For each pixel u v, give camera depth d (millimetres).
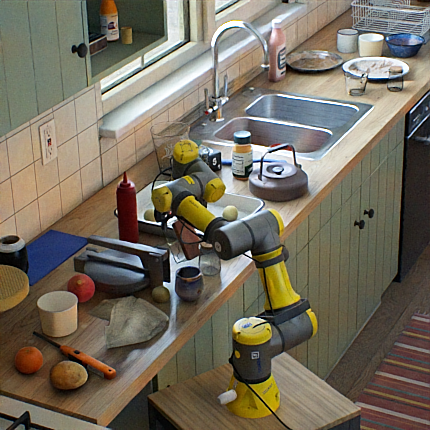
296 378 2770
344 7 5089
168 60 3810
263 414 2632
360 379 4134
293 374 2786
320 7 4831
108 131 3410
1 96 2463
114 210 3247
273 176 3380
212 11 3983
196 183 2741
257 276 3210
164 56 3837
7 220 3072
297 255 3470
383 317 4511
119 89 3566
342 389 4081
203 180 2755
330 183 3500
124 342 2683
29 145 3102
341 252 3841
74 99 3260
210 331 2987
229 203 3328
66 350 2651
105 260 2963
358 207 3919
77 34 2684
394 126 4127
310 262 3583
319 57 4532
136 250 2898
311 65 4452
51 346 2700
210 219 2631
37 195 3179
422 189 4581
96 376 2582
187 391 2734
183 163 2796
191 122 3945
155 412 2713
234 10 4142
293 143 3935
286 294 2652
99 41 2942
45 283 2971
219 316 3022
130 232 3132
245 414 2630
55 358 2653
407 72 4361
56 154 3219
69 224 3275
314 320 2681
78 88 2729
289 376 2779
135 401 2821
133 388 2564
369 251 4125
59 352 2675
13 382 2570
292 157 3663
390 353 4267
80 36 2697
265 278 2631
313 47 4665
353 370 4187
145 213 3253
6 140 3004
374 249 4176
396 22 4852
